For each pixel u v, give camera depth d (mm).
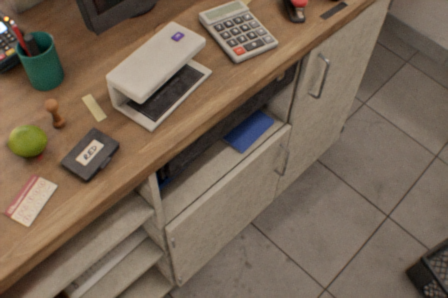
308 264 1621
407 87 2132
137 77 783
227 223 1396
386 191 1803
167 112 843
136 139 815
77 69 908
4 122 826
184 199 1129
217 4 1037
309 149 1580
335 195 1786
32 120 831
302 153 1543
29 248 689
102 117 840
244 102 965
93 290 1144
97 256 934
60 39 957
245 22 981
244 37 948
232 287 1563
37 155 788
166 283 1463
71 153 776
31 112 842
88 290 1143
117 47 947
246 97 913
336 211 1746
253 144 1231
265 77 921
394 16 2289
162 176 931
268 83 996
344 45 1188
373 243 1674
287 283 1578
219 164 1191
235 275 1588
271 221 1713
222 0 1046
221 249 1642
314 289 1568
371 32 1295
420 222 1728
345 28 1116
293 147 1417
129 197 1015
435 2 2050
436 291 1569
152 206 1000
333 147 1916
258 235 1679
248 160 1206
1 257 677
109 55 932
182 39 840
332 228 1705
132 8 814
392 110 2046
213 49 952
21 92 869
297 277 1592
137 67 796
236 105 901
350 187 1809
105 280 1161
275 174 1454
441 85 2155
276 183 1532
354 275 1601
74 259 926
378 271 1611
